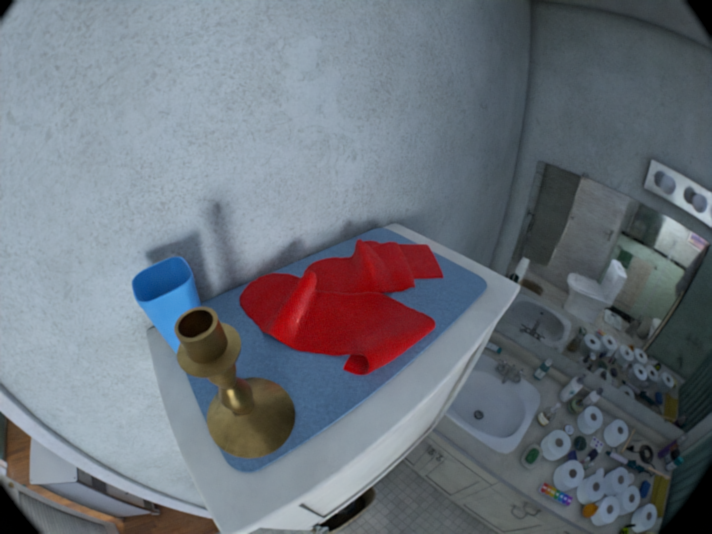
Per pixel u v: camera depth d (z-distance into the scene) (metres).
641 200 0.596
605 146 0.654
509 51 0.610
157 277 0.244
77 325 0.214
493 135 0.724
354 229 0.484
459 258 0.440
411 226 0.605
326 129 0.358
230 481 0.156
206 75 0.225
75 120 0.149
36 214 0.148
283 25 0.246
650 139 0.491
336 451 0.189
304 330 0.301
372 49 0.339
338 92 0.342
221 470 0.163
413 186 0.548
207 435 0.189
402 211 0.558
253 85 0.265
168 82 0.201
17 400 0.138
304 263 0.420
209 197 0.291
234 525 0.122
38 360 0.172
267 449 0.179
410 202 0.564
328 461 0.181
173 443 0.385
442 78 0.467
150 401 0.324
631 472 0.485
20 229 0.136
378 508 1.199
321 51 0.295
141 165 0.221
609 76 0.525
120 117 0.184
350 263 0.412
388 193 0.505
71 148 0.158
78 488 0.485
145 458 0.343
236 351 0.151
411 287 0.368
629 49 0.404
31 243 0.150
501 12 0.504
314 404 0.226
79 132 0.158
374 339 0.276
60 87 0.121
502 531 0.838
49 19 0.071
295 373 0.255
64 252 0.185
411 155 0.503
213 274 0.335
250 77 0.257
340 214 0.447
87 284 0.215
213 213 0.303
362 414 0.221
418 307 0.338
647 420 0.612
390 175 0.487
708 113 0.234
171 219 0.269
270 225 0.367
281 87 0.288
